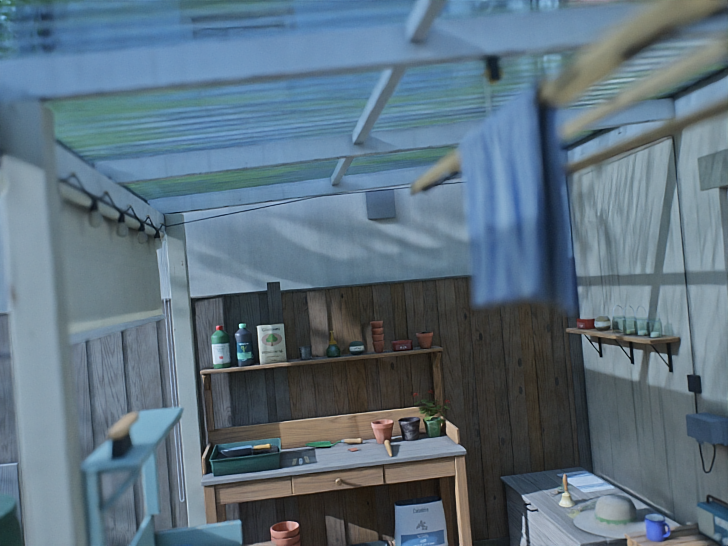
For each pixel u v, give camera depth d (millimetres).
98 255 2354
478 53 1641
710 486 2994
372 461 3447
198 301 3859
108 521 3765
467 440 4055
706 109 1108
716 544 2723
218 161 2681
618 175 3564
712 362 2911
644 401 3487
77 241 2119
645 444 3511
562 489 3638
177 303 3695
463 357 4063
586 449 4143
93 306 2233
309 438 3872
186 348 3696
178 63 1543
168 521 3803
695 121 1138
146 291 3165
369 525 3957
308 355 3937
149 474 2295
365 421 3919
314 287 3942
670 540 2786
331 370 3947
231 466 3397
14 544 1906
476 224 1232
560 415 4138
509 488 3914
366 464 3442
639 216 3393
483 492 4061
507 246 1028
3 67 1491
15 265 1465
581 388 4147
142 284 3084
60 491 1467
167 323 3833
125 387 3792
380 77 2013
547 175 981
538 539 3512
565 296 913
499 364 4093
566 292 910
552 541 3322
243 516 3866
